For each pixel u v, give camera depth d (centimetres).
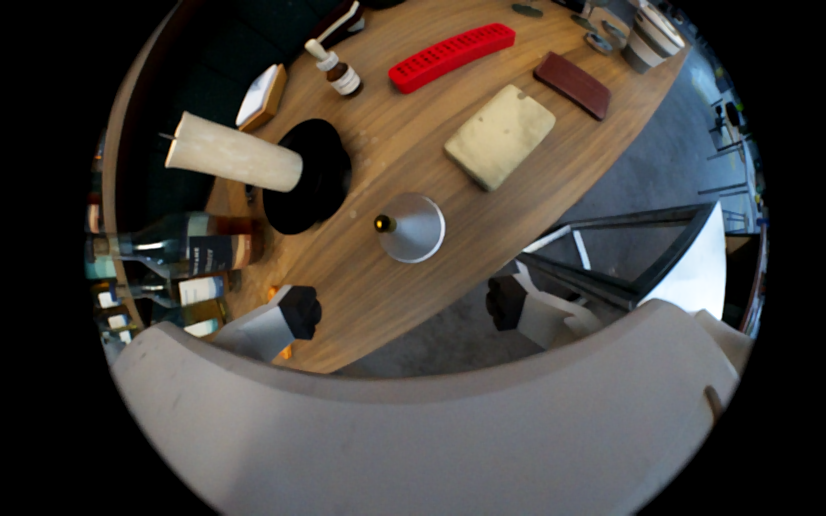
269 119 25.0
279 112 24.4
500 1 15.8
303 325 6.2
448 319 111.7
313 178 17.9
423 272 19.5
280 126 24.1
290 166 14.9
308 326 6.5
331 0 16.5
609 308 21.1
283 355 23.0
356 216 20.9
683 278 11.4
